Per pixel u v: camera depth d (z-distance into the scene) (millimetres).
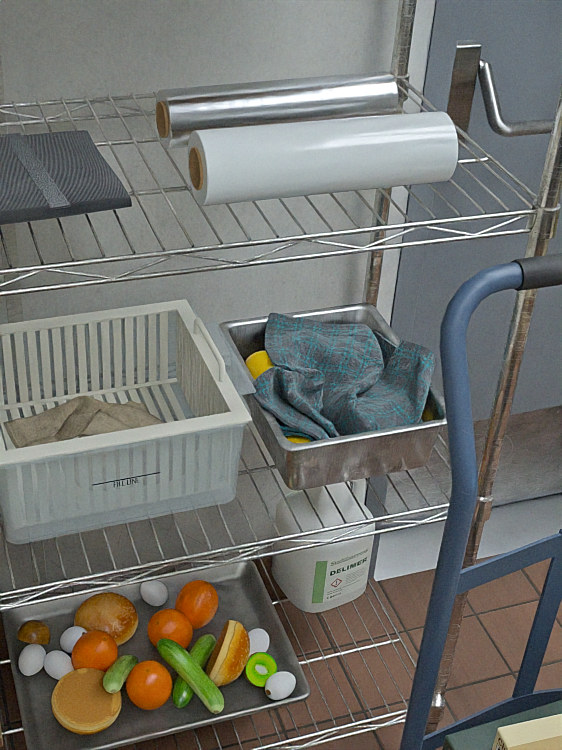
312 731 2025
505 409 1478
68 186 1240
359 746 2005
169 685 1766
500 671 2165
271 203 1737
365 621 2249
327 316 1771
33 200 1208
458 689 2124
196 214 1704
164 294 1768
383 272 1890
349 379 1674
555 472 2544
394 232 1849
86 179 1257
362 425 1561
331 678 2126
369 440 1539
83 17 1473
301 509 1933
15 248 1630
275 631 1932
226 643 1787
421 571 2374
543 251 1339
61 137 1347
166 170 1643
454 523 1087
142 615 1961
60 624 1932
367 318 1786
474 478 1062
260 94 1367
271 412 1547
